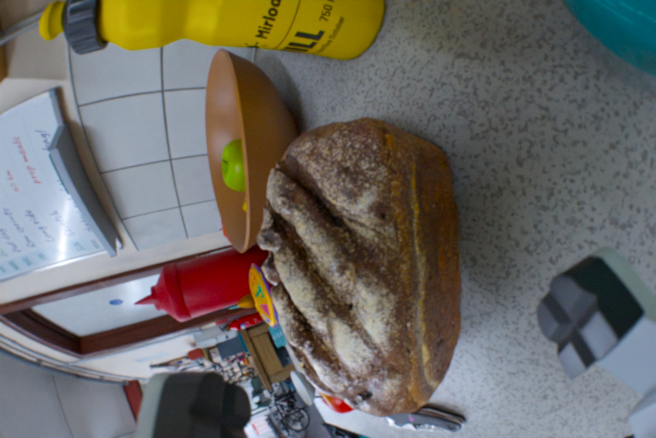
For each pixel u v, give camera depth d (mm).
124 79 253
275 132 199
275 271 129
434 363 111
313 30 126
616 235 63
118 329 1055
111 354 1043
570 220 83
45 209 291
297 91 257
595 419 57
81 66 187
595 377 67
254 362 1681
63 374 803
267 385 1604
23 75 110
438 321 113
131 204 442
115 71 234
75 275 481
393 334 86
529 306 106
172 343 1429
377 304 85
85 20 51
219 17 94
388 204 85
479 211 125
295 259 100
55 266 394
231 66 173
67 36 52
